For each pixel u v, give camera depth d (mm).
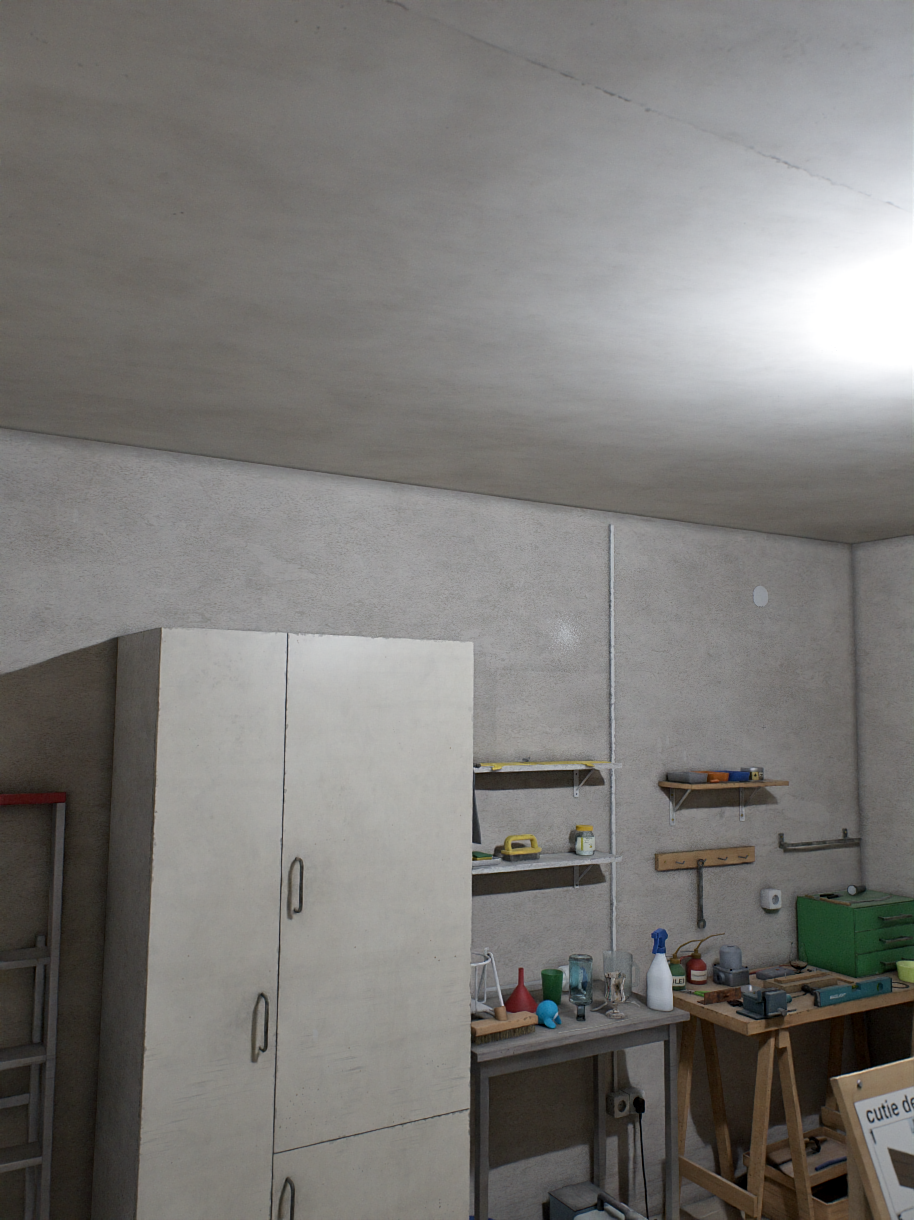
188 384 2373
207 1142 2461
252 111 1286
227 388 2399
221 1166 2474
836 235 1606
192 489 3029
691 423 2655
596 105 1266
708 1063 3806
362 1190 2654
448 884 2852
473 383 2343
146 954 2435
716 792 4026
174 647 2507
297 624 3168
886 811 4338
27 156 1400
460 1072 2827
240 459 3088
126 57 1185
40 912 2731
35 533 2795
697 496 3562
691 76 1208
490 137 1337
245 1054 2523
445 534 3470
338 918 2675
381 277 1772
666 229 1587
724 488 3430
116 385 2388
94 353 2173
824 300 1858
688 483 3359
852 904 4009
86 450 2881
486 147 1361
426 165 1407
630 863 3776
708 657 4059
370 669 2777
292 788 2636
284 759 2634
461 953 2857
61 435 2838
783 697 4262
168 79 1224
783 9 1095
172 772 2482
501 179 1442
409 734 2824
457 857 2873
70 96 1262
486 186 1462
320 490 3242
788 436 2775
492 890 3460
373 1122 2684
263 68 1200
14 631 2749
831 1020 4176
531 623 3627
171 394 2451
